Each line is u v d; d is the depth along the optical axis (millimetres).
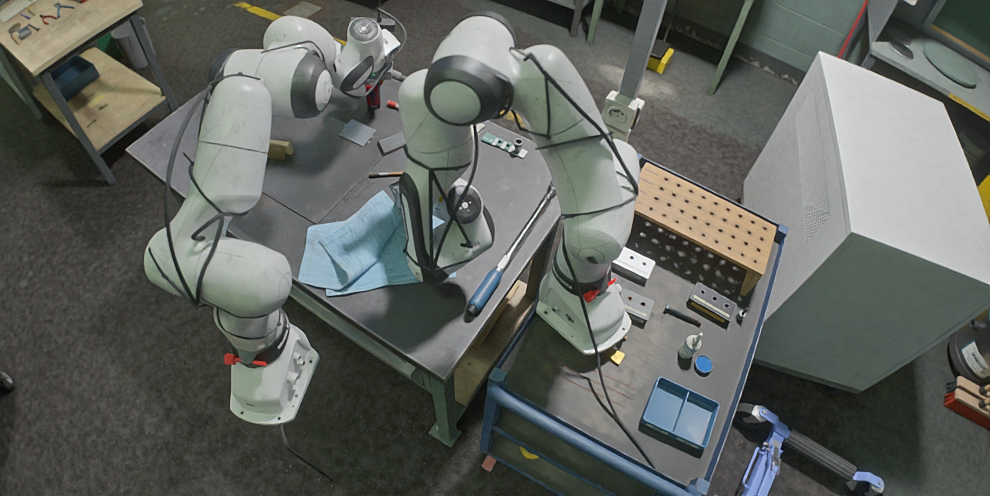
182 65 2889
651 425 992
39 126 2487
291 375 914
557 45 3238
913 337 1440
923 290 1276
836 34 2872
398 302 1098
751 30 3193
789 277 1558
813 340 1637
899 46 2180
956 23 2217
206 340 1838
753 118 2971
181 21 3210
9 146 2370
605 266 973
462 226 914
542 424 874
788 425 1811
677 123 2860
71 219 2108
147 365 1738
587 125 734
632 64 1098
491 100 661
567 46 3241
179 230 678
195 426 1627
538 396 1039
